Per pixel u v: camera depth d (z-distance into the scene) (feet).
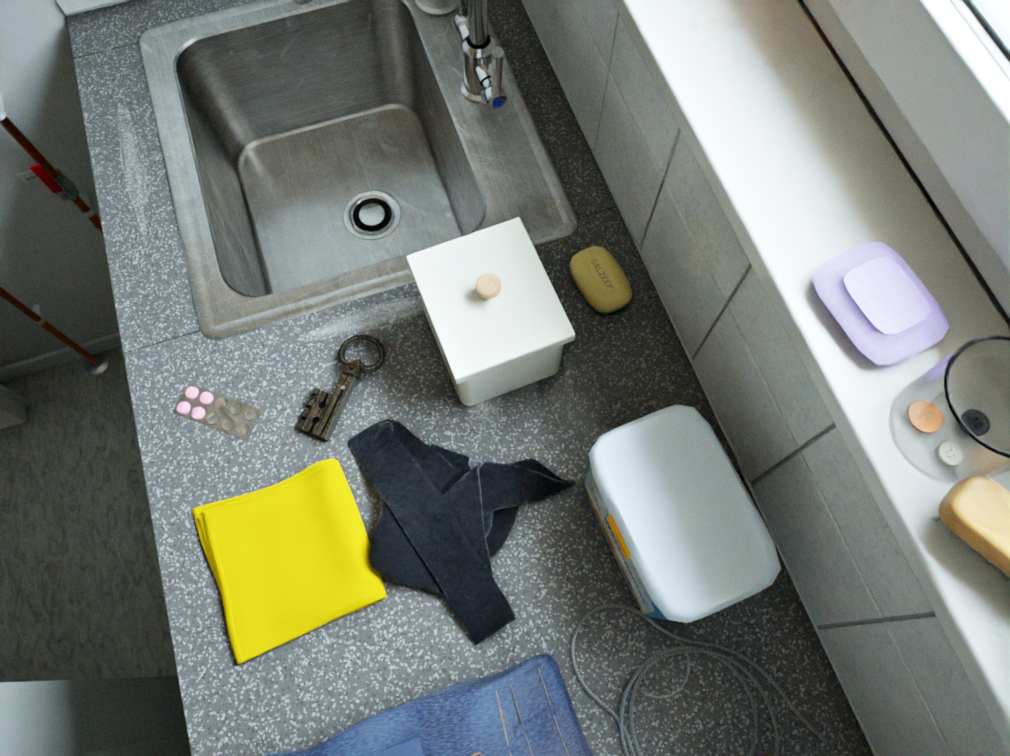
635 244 2.988
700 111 1.929
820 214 1.815
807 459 2.155
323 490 2.594
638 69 2.452
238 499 2.625
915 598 1.838
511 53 3.360
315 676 2.419
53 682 3.474
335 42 3.652
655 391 2.772
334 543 2.540
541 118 3.228
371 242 3.799
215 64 3.540
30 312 5.109
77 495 5.617
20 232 4.600
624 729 2.349
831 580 2.244
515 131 3.194
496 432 2.716
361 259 3.764
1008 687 1.430
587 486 2.493
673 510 2.185
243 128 3.918
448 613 2.489
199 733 2.360
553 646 2.450
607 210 3.058
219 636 2.464
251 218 3.847
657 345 2.839
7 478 5.666
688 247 2.506
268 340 2.851
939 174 1.775
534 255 2.559
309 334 2.860
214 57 3.508
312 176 3.946
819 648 2.446
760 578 2.108
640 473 2.225
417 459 2.631
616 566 2.542
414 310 2.896
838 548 2.140
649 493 2.203
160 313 2.894
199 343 2.847
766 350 2.191
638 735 2.354
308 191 3.912
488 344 2.439
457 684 2.388
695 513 2.181
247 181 3.936
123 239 3.015
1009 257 1.572
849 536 2.058
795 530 2.379
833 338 1.696
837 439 1.962
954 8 1.580
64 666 5.182
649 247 2.857
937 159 1.680
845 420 1.638
